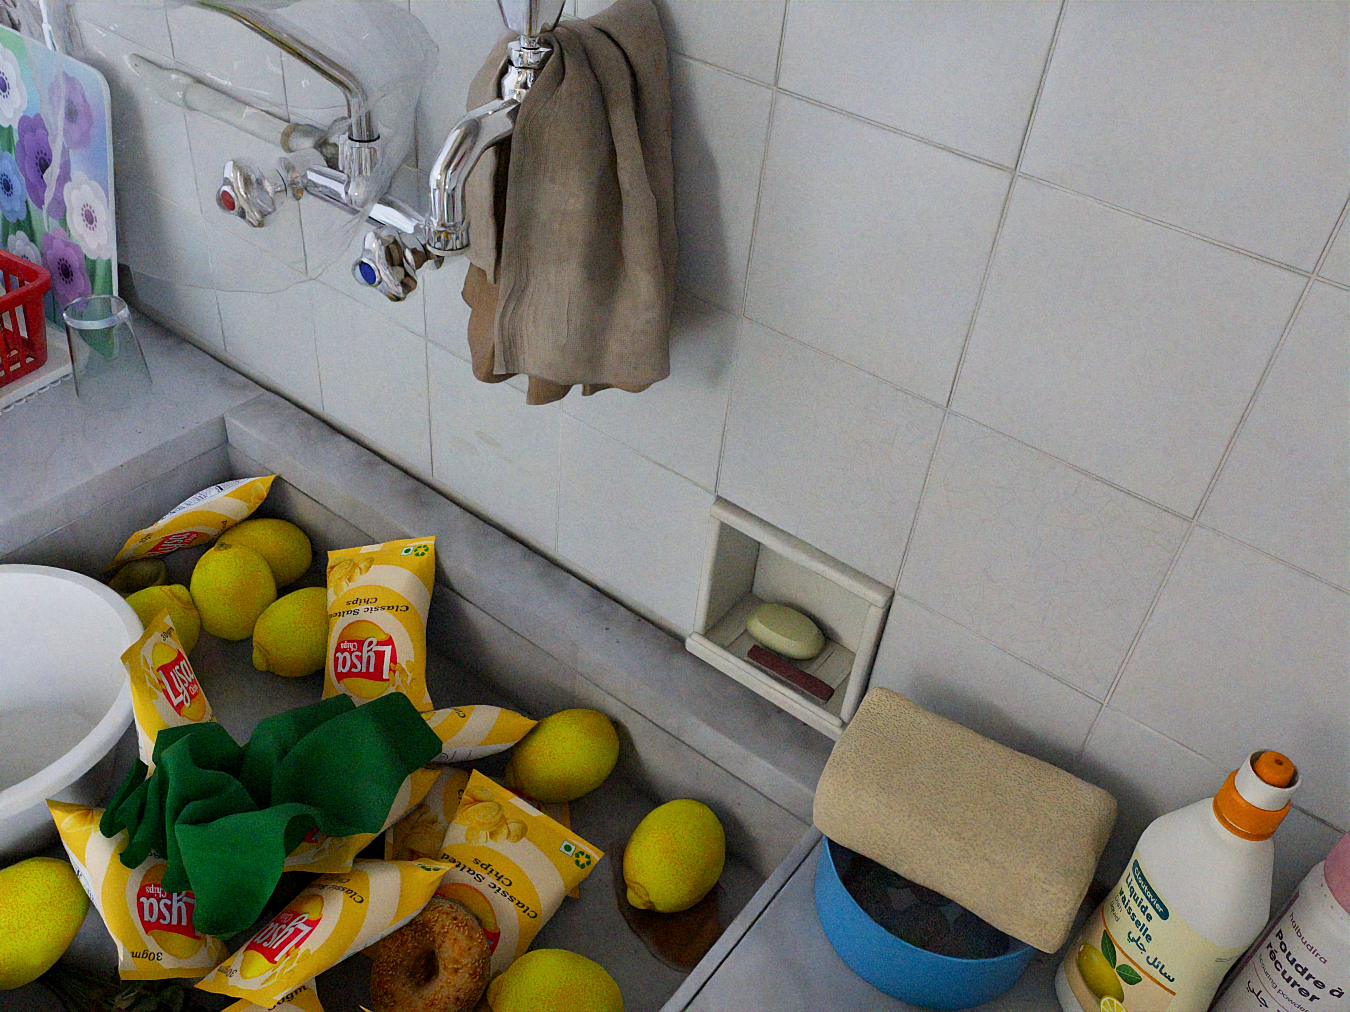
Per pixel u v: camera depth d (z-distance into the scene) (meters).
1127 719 0.741
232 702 1.058
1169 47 0.545
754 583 0.983
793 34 0.659
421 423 1.069
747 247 0.749
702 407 0.840
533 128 0.656
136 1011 0.796
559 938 0.910
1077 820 0.715
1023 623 0.756
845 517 0.806
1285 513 0.616
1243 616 0.658
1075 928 0.808
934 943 0.757
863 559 0.815
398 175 0.925
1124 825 0.784
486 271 0.730
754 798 0.922
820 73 0.660
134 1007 0.808
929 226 0.663
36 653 1.011
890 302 0.703
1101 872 0.816
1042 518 0.709
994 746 0.755
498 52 0.670
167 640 0.936
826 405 0.770
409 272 0.808
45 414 1.145
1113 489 0.671
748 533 0.858
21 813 0.856
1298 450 0.596
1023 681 0.778
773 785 0.899
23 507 1.041
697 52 0.703
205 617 1.065
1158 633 0.697
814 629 0.937
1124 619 0.708
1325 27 0.504
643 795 1.019
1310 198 0.539
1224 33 0.529
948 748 0.751
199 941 0.837
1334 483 0.593
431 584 1.040
